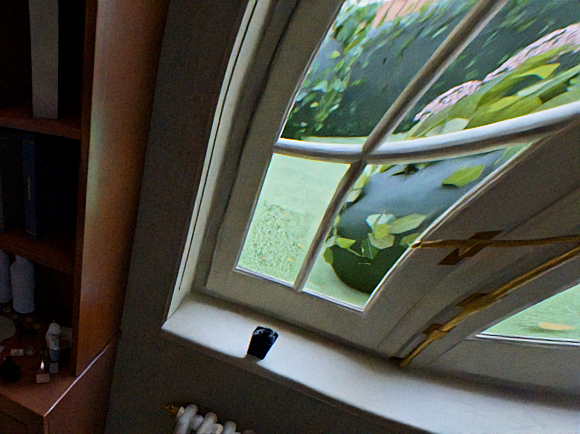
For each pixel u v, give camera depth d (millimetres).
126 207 936
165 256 1067
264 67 894
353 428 1050
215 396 1255
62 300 1317
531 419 967
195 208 961
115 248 978
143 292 1172
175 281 1096
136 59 706
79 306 937
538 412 983
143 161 912
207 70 771
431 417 953
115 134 754
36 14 644
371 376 1053
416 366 1080
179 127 858
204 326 1183
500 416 968
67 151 925
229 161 1037
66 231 1017
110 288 1056
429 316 973
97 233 862
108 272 1001
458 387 1033
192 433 1409
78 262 862
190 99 813
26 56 817
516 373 1000
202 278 1284
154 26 717
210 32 744
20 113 778
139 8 658
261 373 1075
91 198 778
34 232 958
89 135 683
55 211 987
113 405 1558
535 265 892
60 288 1291
